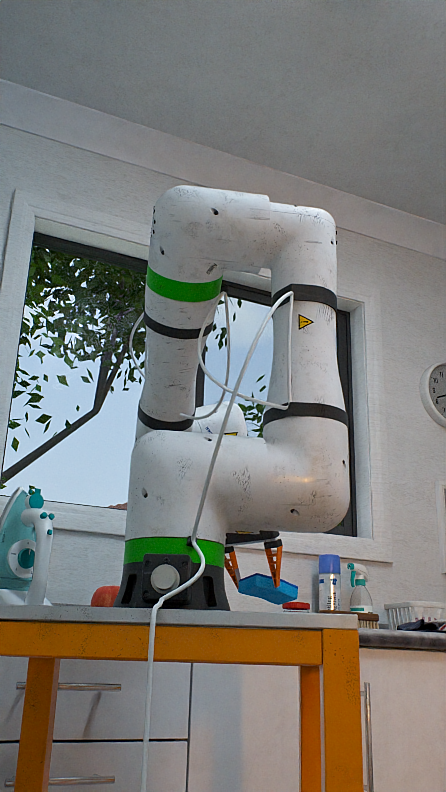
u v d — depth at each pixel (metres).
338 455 1.039
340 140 2.423
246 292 2.570
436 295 2.853
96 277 9.291
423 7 1.931
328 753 0.765
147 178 2.440
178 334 1.221
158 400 1.310
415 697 1.498
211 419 1.421
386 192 2.678
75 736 1.207
